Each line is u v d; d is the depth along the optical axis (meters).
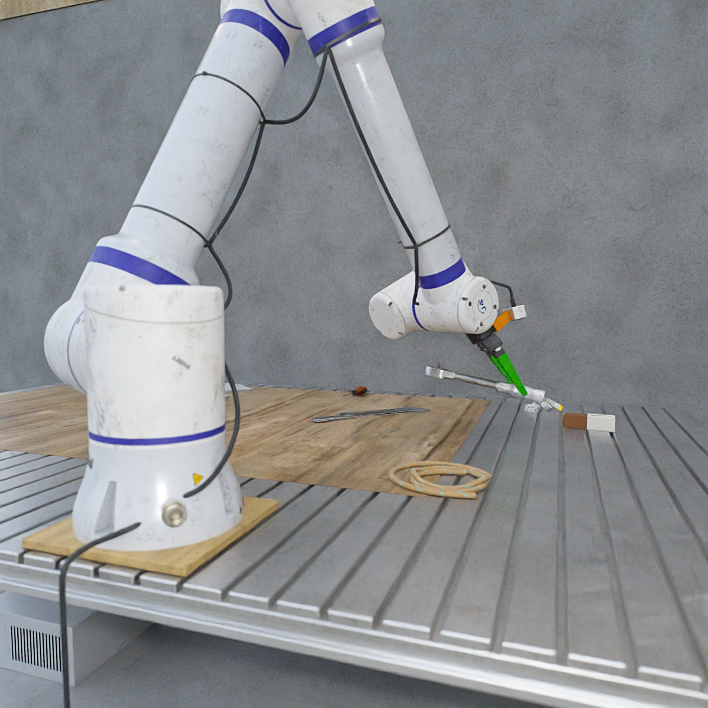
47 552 0.669
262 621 0.581
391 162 0.950
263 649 1.596
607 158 1.689
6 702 1.382
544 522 0.766
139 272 0.822
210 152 0.884
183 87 2.120
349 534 0.724
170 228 0.858
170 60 2.129
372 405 1.611
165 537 0.650
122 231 0.867
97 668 1.511
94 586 0.633
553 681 0.495
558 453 1.118
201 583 0.597
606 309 1.723
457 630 0.514
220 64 0.901
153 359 0.650
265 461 1.048
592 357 1.746
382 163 0.956
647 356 1.698
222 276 2.132
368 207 1.932
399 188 0.968
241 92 0.906
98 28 2.218
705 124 1.604
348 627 0.541
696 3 1.588
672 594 0.604
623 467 1.066
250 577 0.611
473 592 0.582
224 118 0.893
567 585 0.597
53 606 1.524
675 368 1.677
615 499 0.857
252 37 0.913
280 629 0.576
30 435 1.239
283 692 1.422
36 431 1.276
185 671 1.500
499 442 1.199
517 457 1.084
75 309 0.812
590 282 1.731
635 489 0.914
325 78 1.944
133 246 0.826
